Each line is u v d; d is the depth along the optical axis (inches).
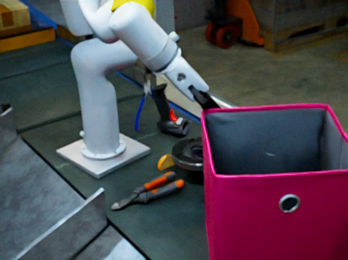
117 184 62.79
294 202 57.06
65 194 62.55
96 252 55.54
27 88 84.71
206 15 207.14
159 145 69.79
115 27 47.51
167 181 62.15
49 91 83.66
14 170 68.75
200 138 65.87
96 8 53.07
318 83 163.15
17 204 64.57
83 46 61.39
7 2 101.19
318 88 160.31
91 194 61.28
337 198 44.25
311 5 185.71
